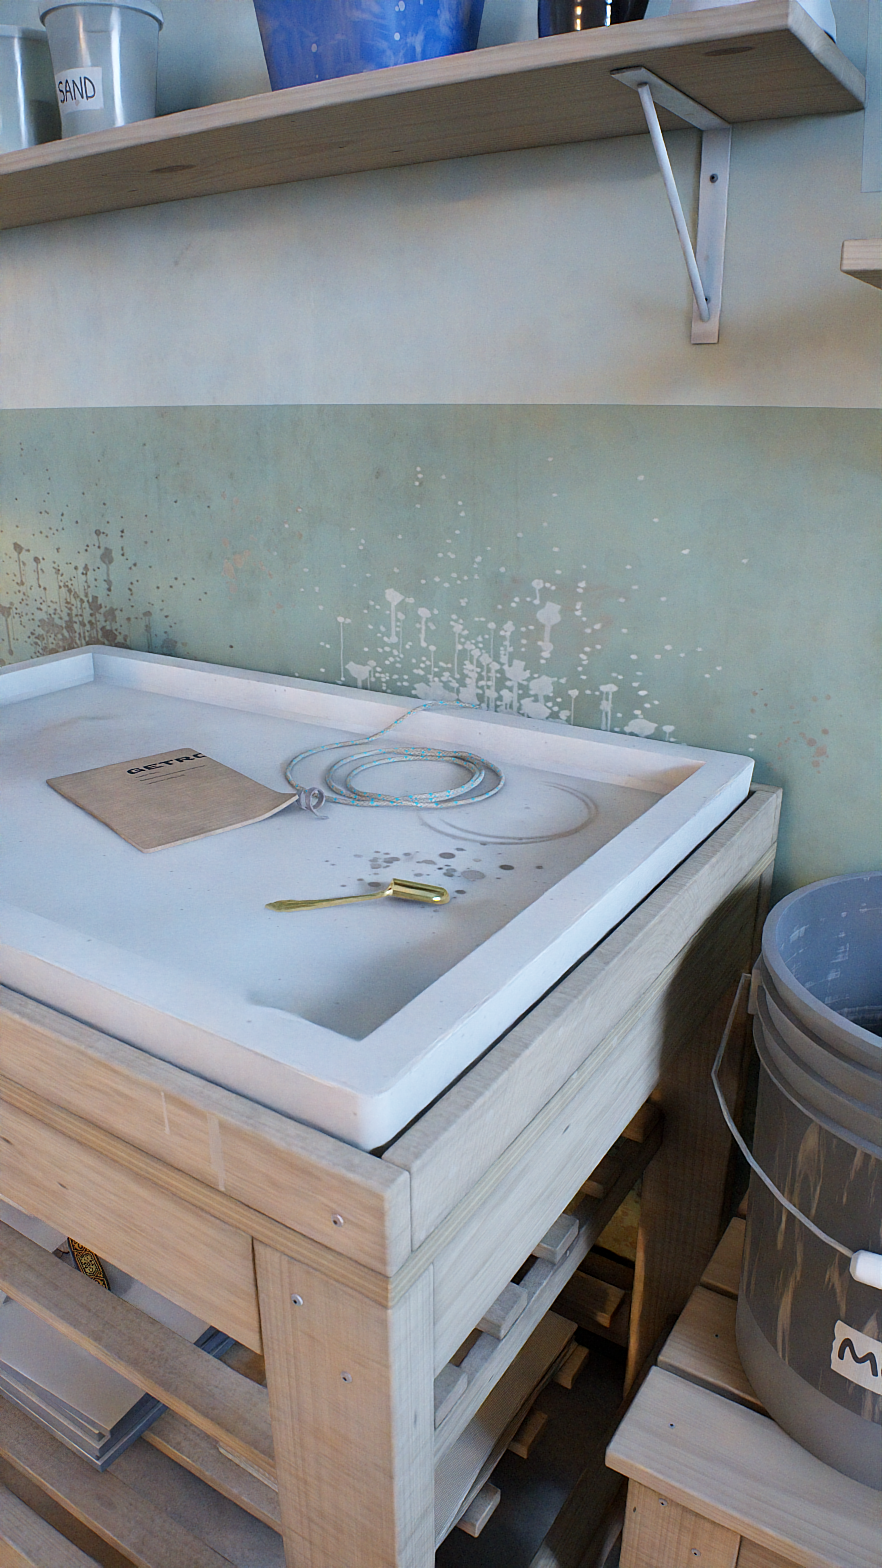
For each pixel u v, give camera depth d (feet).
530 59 2.270
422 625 3.744
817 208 2.683
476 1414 3.244
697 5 2.179
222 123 2.752
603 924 2.278
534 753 3.362
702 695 3.258
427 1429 1.822
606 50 2.179
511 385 3.300
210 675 4.064
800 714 3.107
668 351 3.005
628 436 3.144
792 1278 2.395
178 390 4.053
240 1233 1.787
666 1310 3.822
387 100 2.525
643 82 2.335
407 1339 1.684
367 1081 1.634
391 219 3.353
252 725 3.784
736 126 2.726
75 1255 3.668
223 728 3.751
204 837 2.823
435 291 3.345
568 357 3.172
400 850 2.740
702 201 2.819
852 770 3.070
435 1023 1.786
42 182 3.393
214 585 4.248
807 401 2.841
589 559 3.331
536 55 2.261
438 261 3.309
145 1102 1.819
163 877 2.590
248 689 3.972
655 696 3.345
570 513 3.320
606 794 3.117
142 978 1.925
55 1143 2.049
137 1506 3.045
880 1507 2.332
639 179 2.903
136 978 1.925
